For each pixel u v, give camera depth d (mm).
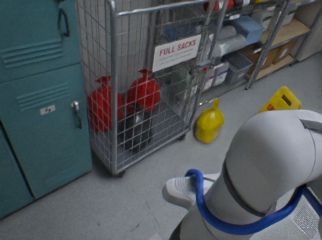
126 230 1500
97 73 1778
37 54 910
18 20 804
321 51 3817
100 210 1531
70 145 1321
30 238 1345
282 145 201
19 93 955
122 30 1700
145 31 1846
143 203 1630
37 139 1147
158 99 1920
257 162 208
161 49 1138
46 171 1316
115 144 1343
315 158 218
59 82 1045
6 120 986
